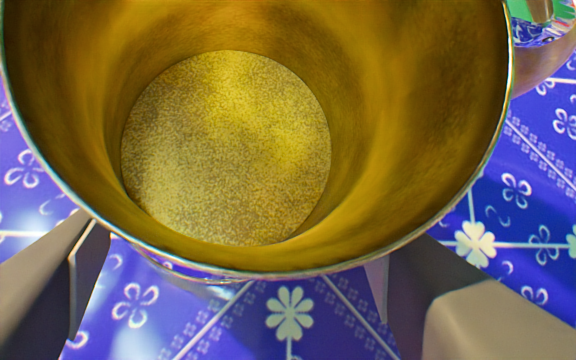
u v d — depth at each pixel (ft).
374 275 0.409
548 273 0.689
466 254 0.676
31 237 0.583
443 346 0.283
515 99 0.788
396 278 0.365
